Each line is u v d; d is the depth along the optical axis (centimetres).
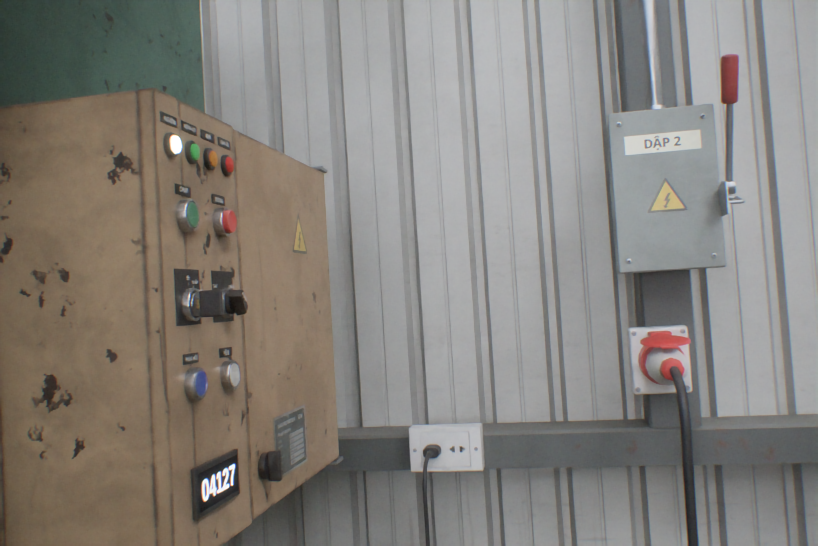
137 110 68.7
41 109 70.6
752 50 139.9
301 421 99.6
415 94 149.7
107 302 68.6
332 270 151.6
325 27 154.0
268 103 156.0
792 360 134.9
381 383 148.9
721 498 136.8
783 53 137.1
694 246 119.6
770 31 137.7
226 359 79.2
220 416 76.9
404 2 150.8
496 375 144.7
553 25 145.1
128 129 68.8
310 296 106.6
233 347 81.0
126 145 68.8
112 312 68.5
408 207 151.0
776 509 134.4
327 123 152.9
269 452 86.0
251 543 152.9
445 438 132.4
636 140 121.8
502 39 146.9
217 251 78.8
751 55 139.9
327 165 152.6
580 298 142.2
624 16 132.7
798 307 135.0
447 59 148.8
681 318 129.1
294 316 99.8
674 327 126.1
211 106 159.1
